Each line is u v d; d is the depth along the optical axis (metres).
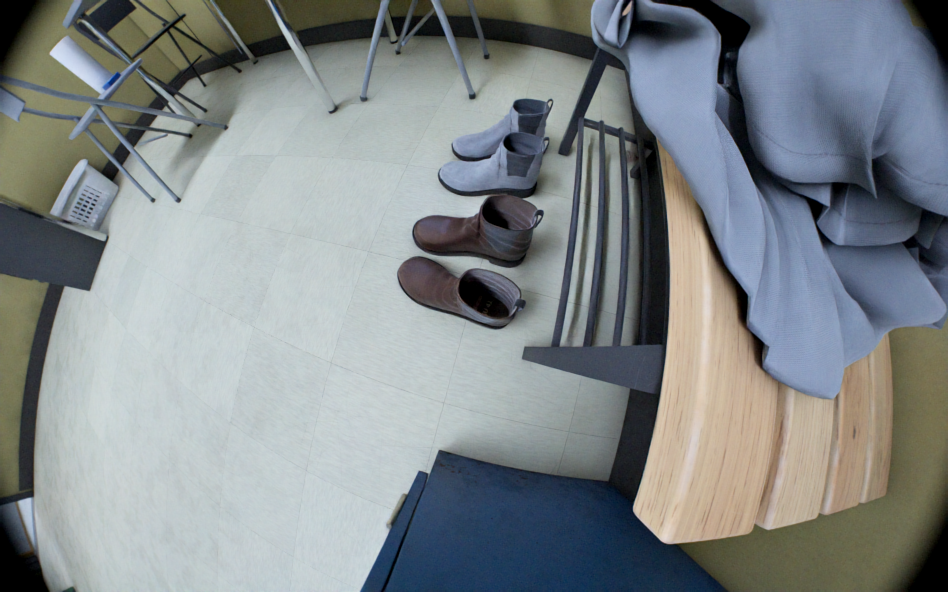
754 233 0.070
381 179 0.629
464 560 0.187
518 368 0.504
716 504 0.060
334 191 0.625
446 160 0.642
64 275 0.434
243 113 0.781
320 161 0.659
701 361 0.078
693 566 0.167
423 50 0.825
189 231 0.618
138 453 0.407
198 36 0.729
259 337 0.522
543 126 0.522
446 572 0.166
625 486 0.376
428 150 0.653
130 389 0.464
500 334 0.523
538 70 0.771
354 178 0.634
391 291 0.549
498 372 0.503
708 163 0.071
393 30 0.796
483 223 0.400
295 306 0.542
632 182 0.626
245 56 0.940
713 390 0.072
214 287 0.559
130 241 0.629
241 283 0.560
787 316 0.064
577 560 0.200
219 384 0.487
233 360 0.505
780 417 0.071
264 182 0.650
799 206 0.063
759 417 0.068
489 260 0.545
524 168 0.490
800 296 0.061
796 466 0.059
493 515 0.278
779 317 0.067
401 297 0.545
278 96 0.790
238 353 0.510
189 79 1.034
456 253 0.549
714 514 0.059
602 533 0.254
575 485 0.403
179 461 0.419
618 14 0.081
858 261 0.051
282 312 0.538
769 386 0.071
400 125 0.686
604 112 0.707
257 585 0.337
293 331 0.526
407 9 0.748
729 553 0.144
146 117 0.863
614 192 0.615
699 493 0.062
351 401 0.487
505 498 0.328
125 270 0.590
